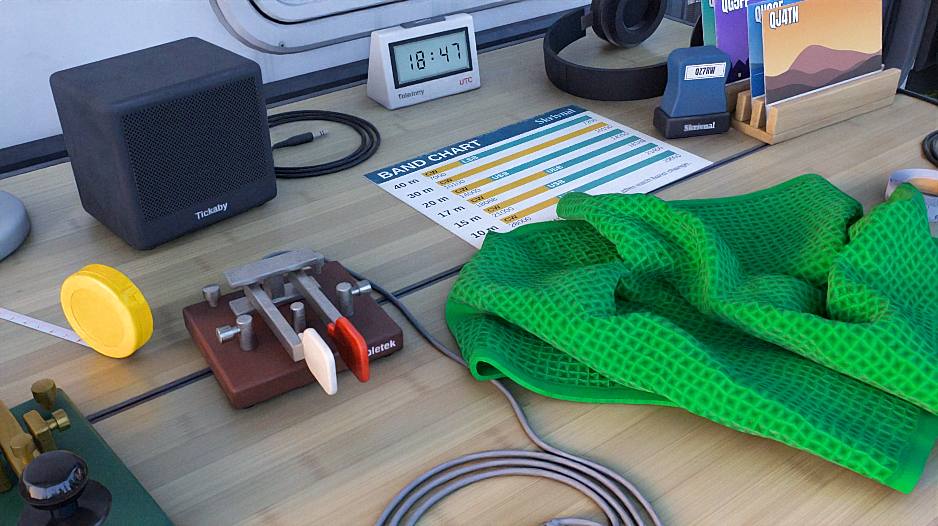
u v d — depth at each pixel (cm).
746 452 40.9
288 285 49.1
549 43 81.4
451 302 49.3
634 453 40.9
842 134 70.4
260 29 77.4
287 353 44.7
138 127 51.8
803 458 40.5
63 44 69.5
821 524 37.3
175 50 58.2
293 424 42.8
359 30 83.3
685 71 66.9
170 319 50.1
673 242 51.5
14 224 56.4
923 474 39.6
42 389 40.9
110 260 55.5
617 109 75.1
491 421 42.8
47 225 59.3
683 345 42.4
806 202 57.7
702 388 41.5
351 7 81.6
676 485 39.2
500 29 94.2
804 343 43.8
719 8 70.3
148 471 40.2
